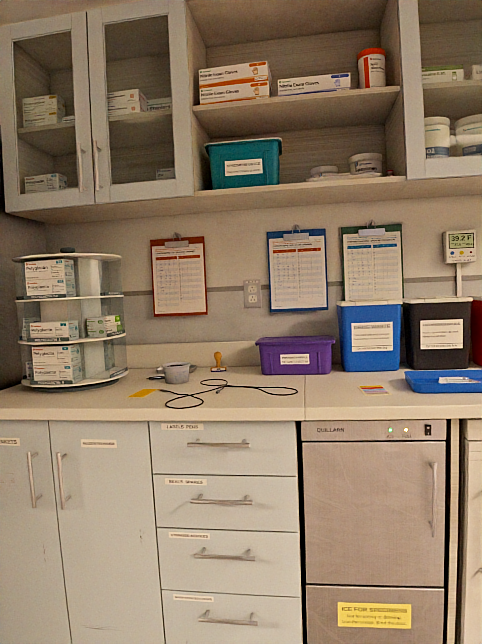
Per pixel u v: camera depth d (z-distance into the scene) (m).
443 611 1.184
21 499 1.332
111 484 1.283
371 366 1.577
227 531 1.241
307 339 1.626
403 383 1.370
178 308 1.860
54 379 1.465
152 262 1.868
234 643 1.264
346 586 1.220
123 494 1.279
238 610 1.254
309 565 1.229
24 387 1.583
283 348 1.586
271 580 1.233
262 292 1.827
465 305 1.509
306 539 1.225
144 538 1.280
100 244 1.916
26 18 1.893
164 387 1.485
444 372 1.385
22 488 1.328
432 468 1.123
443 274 1.719
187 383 1.534
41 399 1.380
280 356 1.591
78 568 1.321
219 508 1.239
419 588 1.190
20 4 1.892
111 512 1.290
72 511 1.308
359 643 1.224
